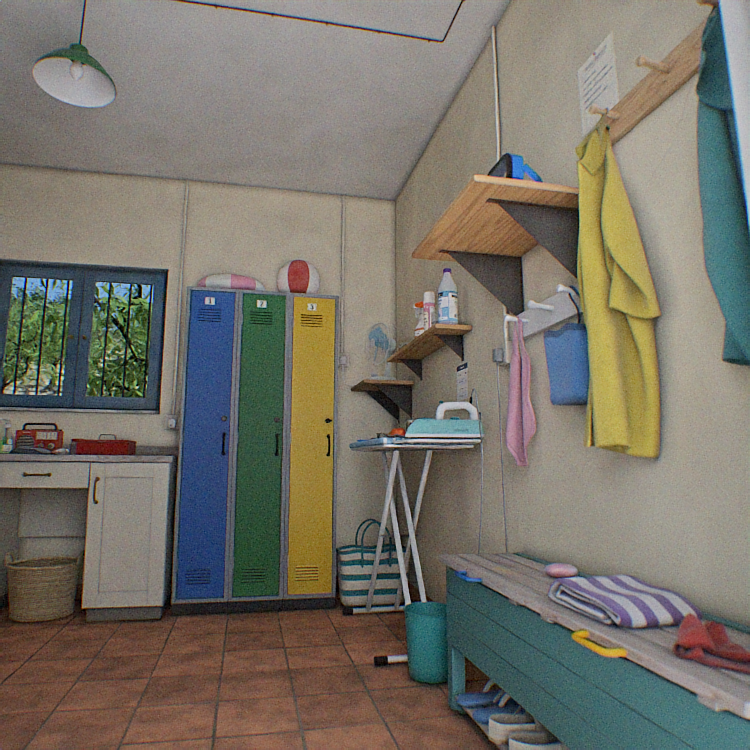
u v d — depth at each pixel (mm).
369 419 3574
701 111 1044
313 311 3166
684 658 852
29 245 3290
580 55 1649
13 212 3298
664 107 1295
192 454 2913
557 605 1190
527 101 1976
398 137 3074
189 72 2545
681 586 1196
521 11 2038
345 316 3642
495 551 2109
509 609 1381
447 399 2686
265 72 2550
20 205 3312
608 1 1516
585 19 1626
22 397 3197
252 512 2934
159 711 1705
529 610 1285
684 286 1222
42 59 1863
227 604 2852
